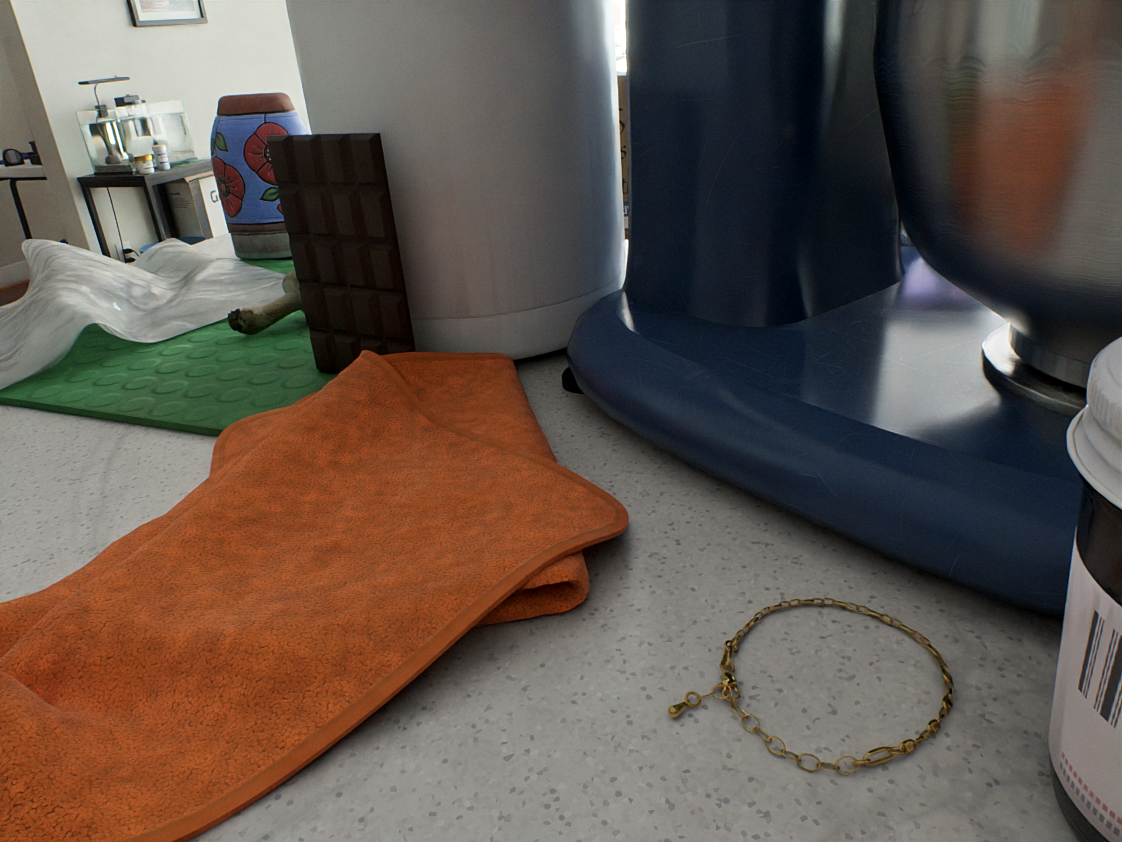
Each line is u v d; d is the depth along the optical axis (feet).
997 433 0.835
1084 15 0.609
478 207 1.284
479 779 0.648
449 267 1.323
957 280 0.853
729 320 1.188
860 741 0.650
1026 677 0.695
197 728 0.698
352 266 1.294
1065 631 0.537
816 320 1.174
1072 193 0.673
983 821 0.579
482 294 1.341
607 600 0.835
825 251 1.177
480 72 1.207
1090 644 0.497
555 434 1.184
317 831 0.618
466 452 1.082
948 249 0.821
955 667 0.712
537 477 0.989
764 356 1.070
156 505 1.095
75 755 0.654
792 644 0.755
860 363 1.023
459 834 0.605
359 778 0.659
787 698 0.696
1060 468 0.765
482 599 0.773
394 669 0.723
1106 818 0.512
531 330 1.383
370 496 0.990
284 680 0.718
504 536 0.870
